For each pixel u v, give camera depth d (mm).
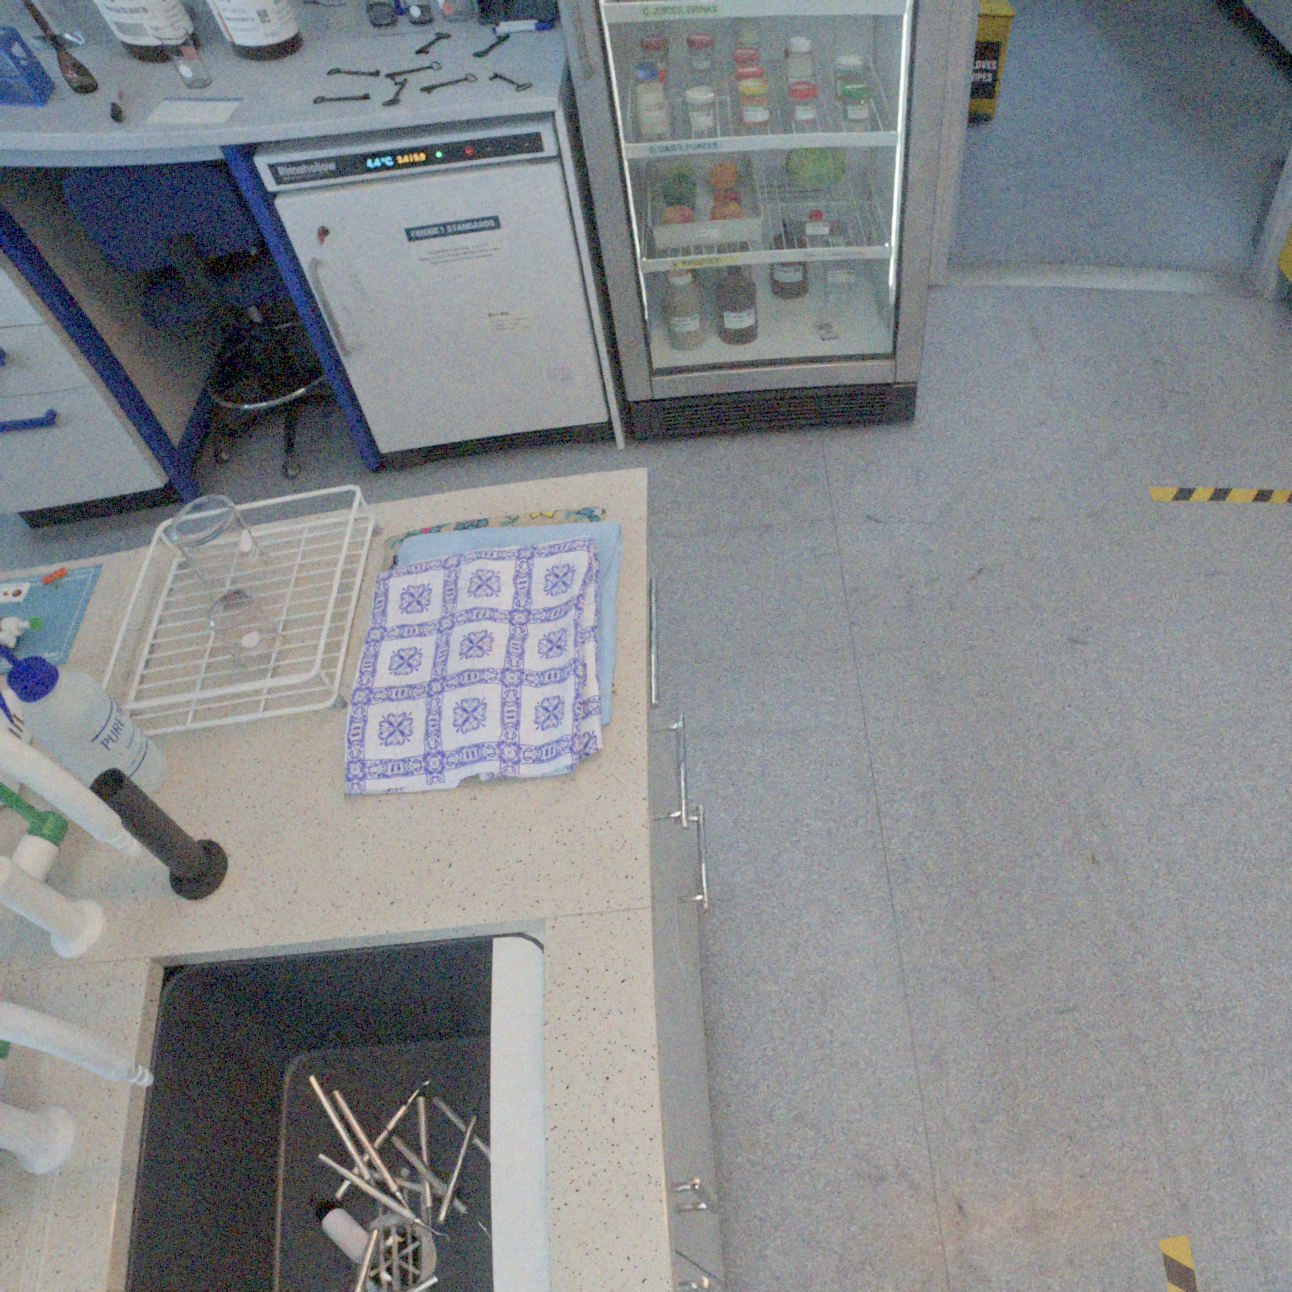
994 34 3004
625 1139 719
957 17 1996
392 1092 967
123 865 798
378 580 907
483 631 875
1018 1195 1587
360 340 1910
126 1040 727
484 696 845
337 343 1863
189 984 796
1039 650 2079
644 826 834
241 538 863
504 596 901
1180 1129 1642
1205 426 2462
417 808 834
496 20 1656
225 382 2477
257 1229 864
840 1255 1536
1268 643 2124
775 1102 1641
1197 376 2567
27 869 688
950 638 2083
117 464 2024
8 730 816
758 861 1835
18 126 1426
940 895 1818
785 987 1730
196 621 900
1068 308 2686
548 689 864
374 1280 885
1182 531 2268
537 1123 746
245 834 817
